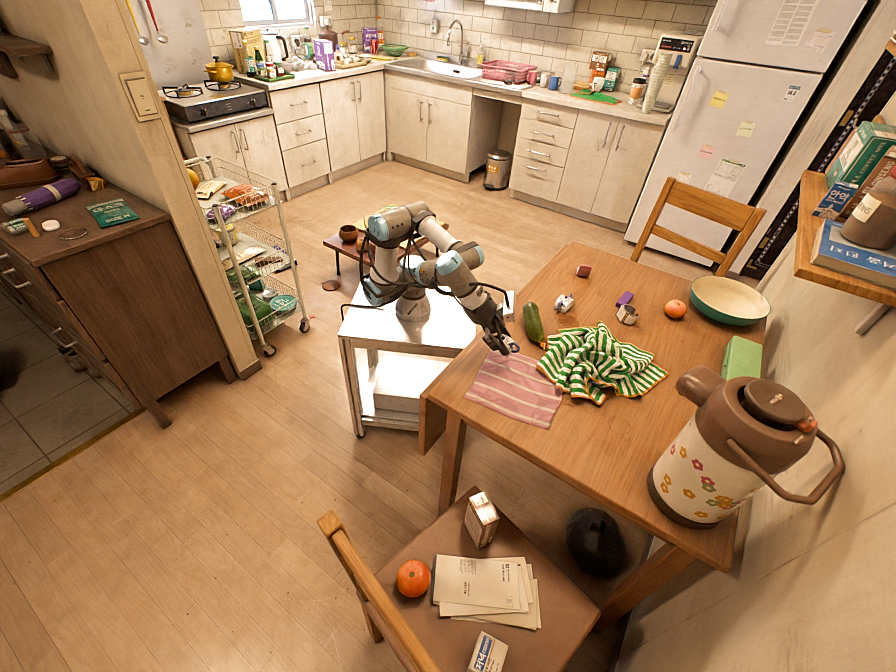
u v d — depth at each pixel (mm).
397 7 3823
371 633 1173
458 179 3888
